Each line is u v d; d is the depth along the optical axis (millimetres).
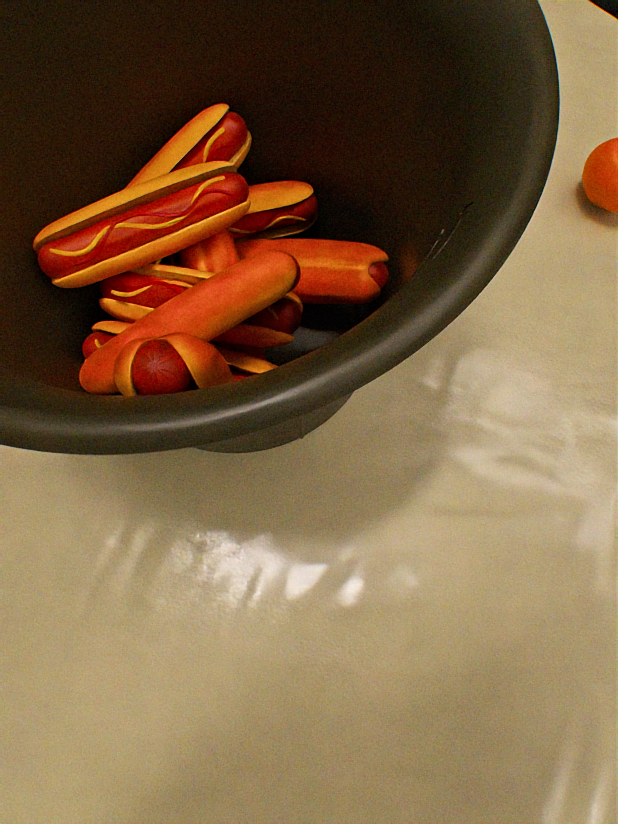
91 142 352
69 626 364
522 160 186
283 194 397
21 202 324
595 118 487
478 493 384
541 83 195
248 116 376
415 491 385
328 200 414
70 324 368
